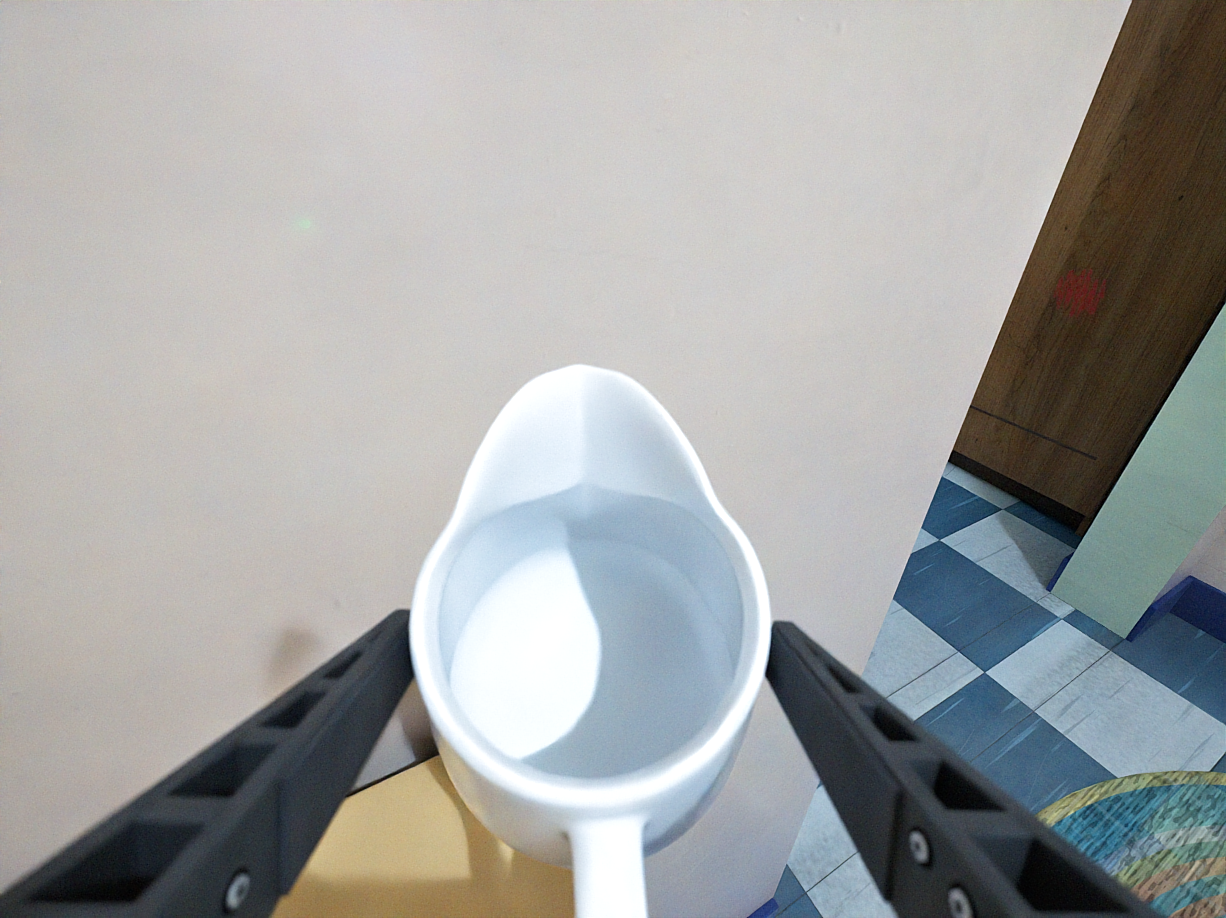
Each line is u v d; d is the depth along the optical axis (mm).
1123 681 1077
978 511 1555
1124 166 1212
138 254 114
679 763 78
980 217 248
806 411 251
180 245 117
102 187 107
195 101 108
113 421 126
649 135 156
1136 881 784
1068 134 251
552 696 159
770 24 158
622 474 125
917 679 1070
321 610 175
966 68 202
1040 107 233
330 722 68
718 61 155
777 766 460
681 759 79
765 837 541
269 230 123
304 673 183
